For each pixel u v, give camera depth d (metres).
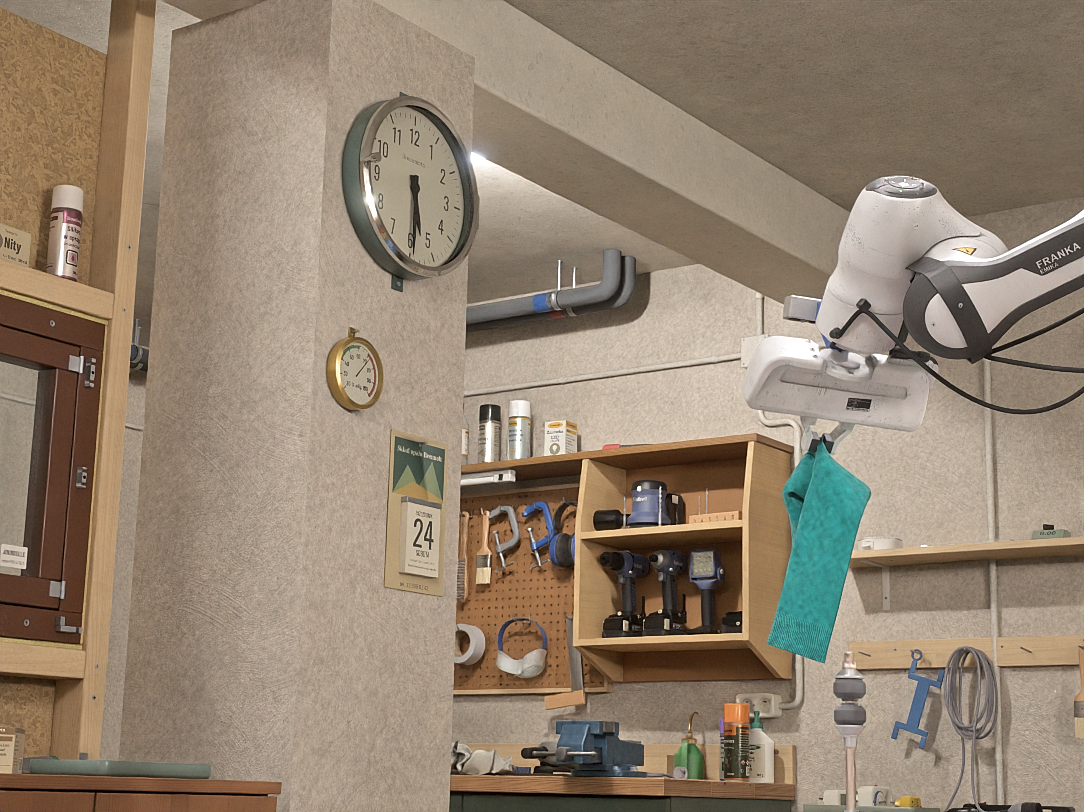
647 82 3.864
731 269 4.507
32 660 2.810
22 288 2.870
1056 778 4.277
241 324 2.932
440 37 3.299
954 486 4.566
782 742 4.711
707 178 4.062
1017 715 4.360
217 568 2.858
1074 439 4.407
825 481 1.967
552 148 3.703
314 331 2.832
